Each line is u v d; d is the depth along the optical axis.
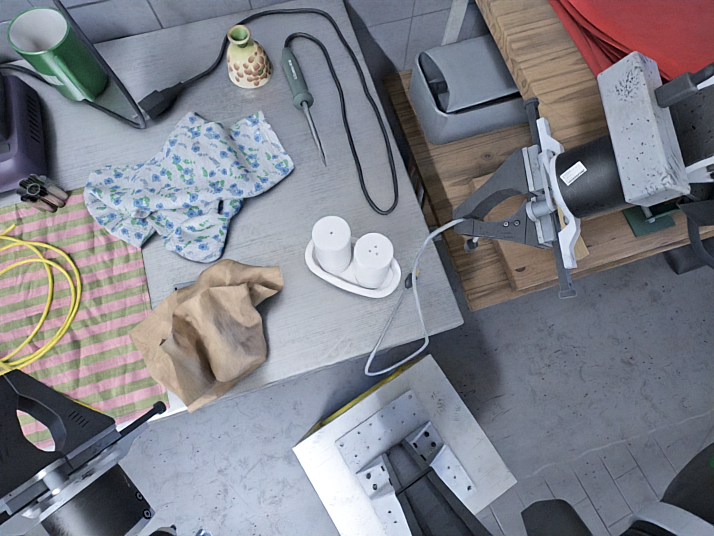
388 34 0.813
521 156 0.345
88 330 0.513
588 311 1.416
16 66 0.612
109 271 0.534
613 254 0.784
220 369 0.446
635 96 0.238
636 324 1.407
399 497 0.519
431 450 0.828
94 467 0.304
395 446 0.819
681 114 0.254
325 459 0.835
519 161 0.346
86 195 0.541
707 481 0.203
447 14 0.810
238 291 0.447
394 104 0.899
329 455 0.837
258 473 1.253
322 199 0.571
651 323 1.409
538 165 0.326
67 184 0.568
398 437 0.840
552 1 0.442
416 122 0.888
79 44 0.546
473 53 0.797
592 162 0.288
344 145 0.595
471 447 0.847
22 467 0.277
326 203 0.569
